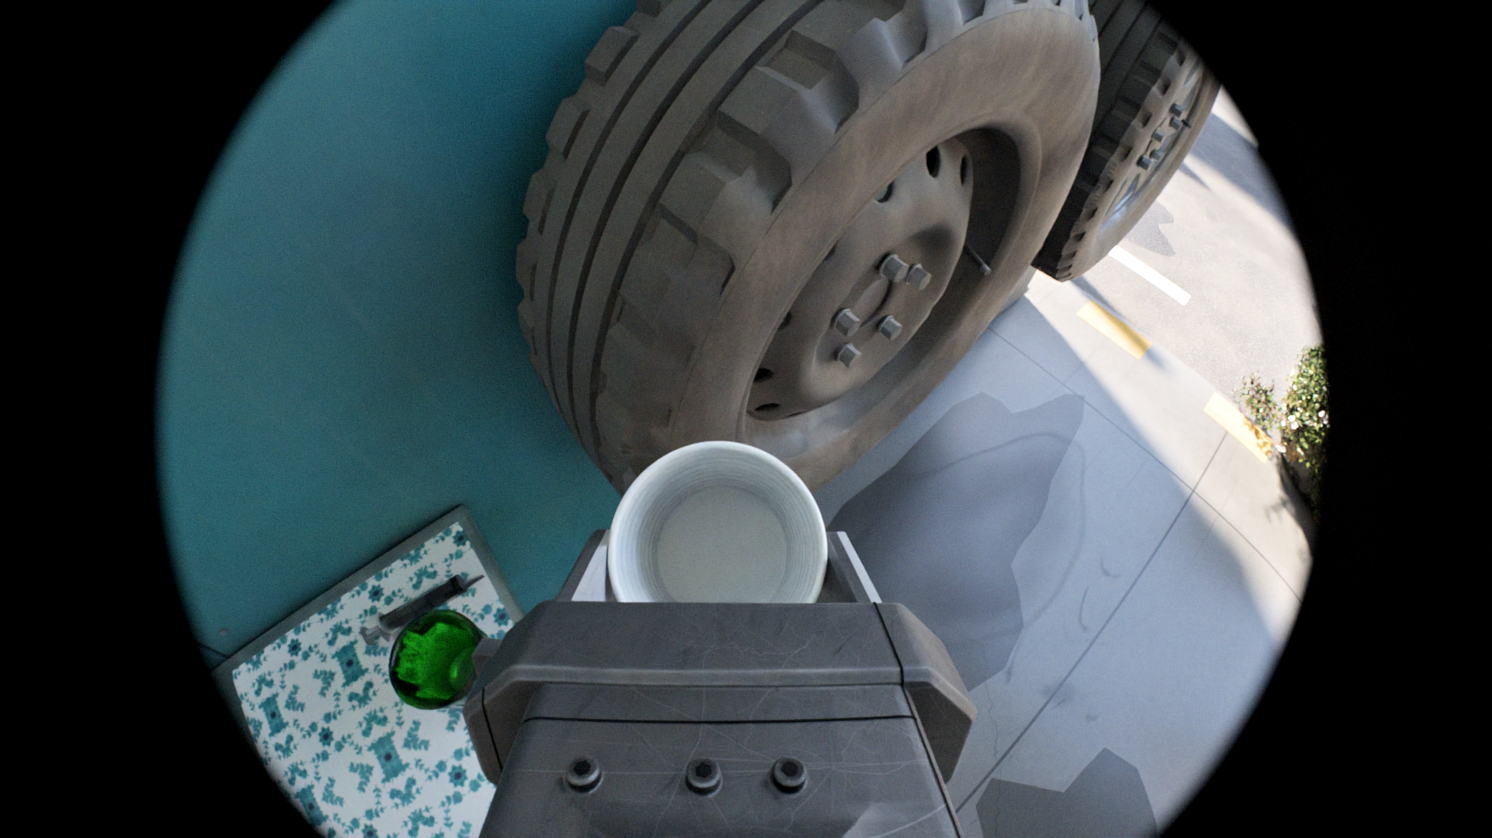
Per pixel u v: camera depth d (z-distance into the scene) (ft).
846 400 2.150
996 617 3.619
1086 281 5.651
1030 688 3.344
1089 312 5.362
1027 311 5.344
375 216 1.057
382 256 1.128
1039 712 3.255
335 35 0.763
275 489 1.312
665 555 0.840
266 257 0.946
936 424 4.535
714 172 0.781
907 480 4.229
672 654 0.357
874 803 0.263
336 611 1.640
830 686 0.344
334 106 0.855
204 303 0.897
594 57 0.951
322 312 1.111
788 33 0.772
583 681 0.337
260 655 1.532
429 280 1.250
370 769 1.377
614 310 0.958
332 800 1.307
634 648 0.361
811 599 0.557
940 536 3.963
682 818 0.253
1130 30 1.766
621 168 0.877
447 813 1.331
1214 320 5.390
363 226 1.053
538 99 1.122
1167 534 3.955
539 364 1.297
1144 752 3.061
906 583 3.761
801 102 0.735
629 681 0.339
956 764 0.382
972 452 4.381
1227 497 4.135
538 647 0.356
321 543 1.555
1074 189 2.195
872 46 0.729
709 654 0.358
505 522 2.179
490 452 1.829
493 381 1.619
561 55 1.083
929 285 1.774
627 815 0.253
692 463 0.656
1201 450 4.409
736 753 0.293
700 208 0.792
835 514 4.059
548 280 1.069
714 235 0.806
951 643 3.523
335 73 0.814
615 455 1.177
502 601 1.696
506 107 1.088
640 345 0.935
